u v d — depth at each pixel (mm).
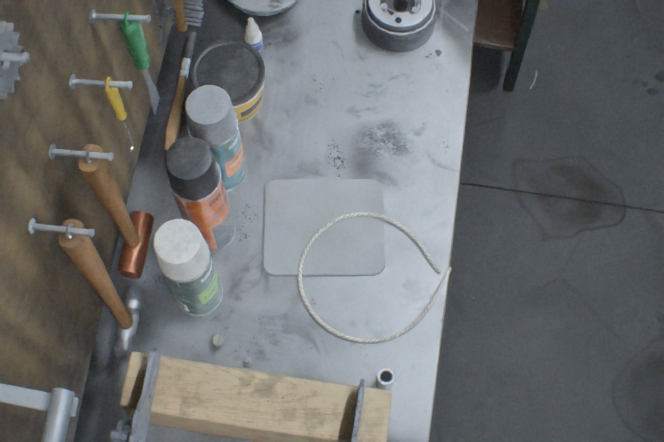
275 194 1392
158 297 1340
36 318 1058
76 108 1101
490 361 2172
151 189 1400
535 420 2121
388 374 1286
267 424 1174
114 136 1266
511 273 2248
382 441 1165
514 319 2207
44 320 1085
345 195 1391
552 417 2123
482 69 2447
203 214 1242
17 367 1014
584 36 2485
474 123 2391
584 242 2275
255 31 1436
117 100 1090
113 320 1328
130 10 1252
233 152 1308
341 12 1509
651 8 2519
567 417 2123
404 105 1448
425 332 1321
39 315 1067
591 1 2526
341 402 1183
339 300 1338
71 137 1098
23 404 834
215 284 1279
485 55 2462
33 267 1030
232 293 1342
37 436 1101
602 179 2335
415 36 1449
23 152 959
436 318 1328
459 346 2185
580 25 2497
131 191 1399
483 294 2230
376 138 1428
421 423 1275
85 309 1237
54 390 821
